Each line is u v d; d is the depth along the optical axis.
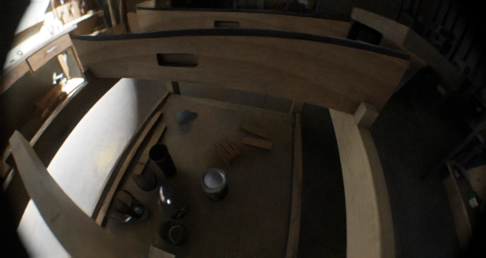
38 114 0.704
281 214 0.502
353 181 0.258
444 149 1.014
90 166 0.682
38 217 0.316
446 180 0.659
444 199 0.588
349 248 0.192
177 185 0.542
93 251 0.066
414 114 1.422
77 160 0.682
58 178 0.550
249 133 0.738
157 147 0.500
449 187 0.600
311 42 0.226
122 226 0.393
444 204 0.558
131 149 0.642
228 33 0.249
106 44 0.273
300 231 0.607
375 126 1.130
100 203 0.430
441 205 0.561
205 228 0.451
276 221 0.484
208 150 0.660
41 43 0.410
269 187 0.570
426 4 2.012
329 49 0.226
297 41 0.231
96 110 1.019
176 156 0.625
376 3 3.077
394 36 1.292
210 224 0.463
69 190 0.534
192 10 0.511
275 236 0.449
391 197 0.690
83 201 0.529
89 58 0.310
